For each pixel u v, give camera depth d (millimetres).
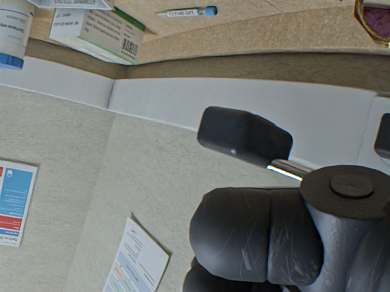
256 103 358
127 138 866
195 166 556
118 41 608
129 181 821
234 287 63
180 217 583
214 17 447
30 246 1115
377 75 204
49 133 974
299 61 320
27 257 1130
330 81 272
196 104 498
